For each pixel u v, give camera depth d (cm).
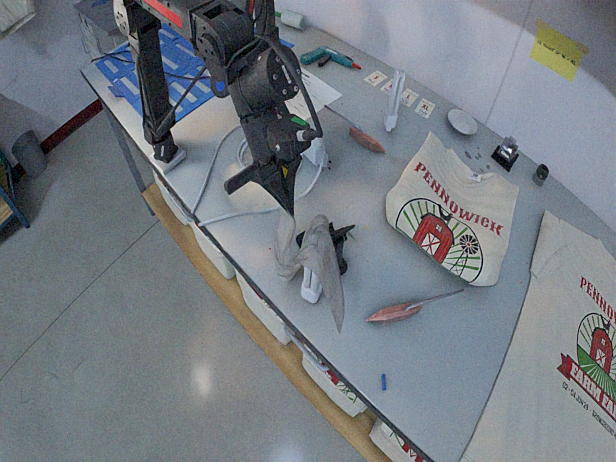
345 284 62.9
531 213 73.3
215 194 75.0
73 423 116.6
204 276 141.1
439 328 57.6
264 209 71.8
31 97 189.0
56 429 113.4
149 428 120.7
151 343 142.3
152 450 115.6
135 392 128.8
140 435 118.5
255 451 119.0
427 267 64.9
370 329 57.9
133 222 181.2
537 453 42.3
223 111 92.5
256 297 112.0
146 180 199.8
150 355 139.1
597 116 63.8
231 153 82.6
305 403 130.6
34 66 180.4
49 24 175.4
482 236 61.8
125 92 99.8
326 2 116.4
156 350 140.6
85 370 131.5
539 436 43.9
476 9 77.7
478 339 55.9
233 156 82.0
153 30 51.8
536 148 84.6
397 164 81.3
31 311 144.9
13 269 158.6
